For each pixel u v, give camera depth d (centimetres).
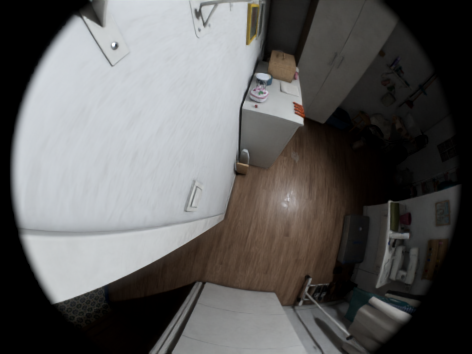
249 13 24.2
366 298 43.2
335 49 64.3
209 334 39.0
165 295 100.0
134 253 11.3
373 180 146.7
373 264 76.1
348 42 49.7
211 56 19.6
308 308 86.8
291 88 77.2
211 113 31.2
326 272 108.8
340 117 178.5
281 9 62.1
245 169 123.1
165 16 5.8
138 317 77.1
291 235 128.0
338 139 169.8
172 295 101.1
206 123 30.0
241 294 97.3
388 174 150.0
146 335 56.7
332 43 60.2
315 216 133.8
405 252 39.1
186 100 18.4
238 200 141.4
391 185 142.3
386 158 162.0
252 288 108.3
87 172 5.9
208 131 33.0
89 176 6.1
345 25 35.9
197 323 47.0
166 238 19.9
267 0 41.4
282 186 146.1
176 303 97.2
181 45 11.0
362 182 146.1
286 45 108.2
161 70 10.5
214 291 94.8
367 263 86.3
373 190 141.1
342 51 62.0
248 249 124.2
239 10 18.7
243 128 90.2
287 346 28.3
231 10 15.4
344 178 148.6
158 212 18.3
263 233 129.7
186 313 56.5
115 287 91.2
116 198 9.6
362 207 133.6
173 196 22.7
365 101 124.9
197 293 88.1
